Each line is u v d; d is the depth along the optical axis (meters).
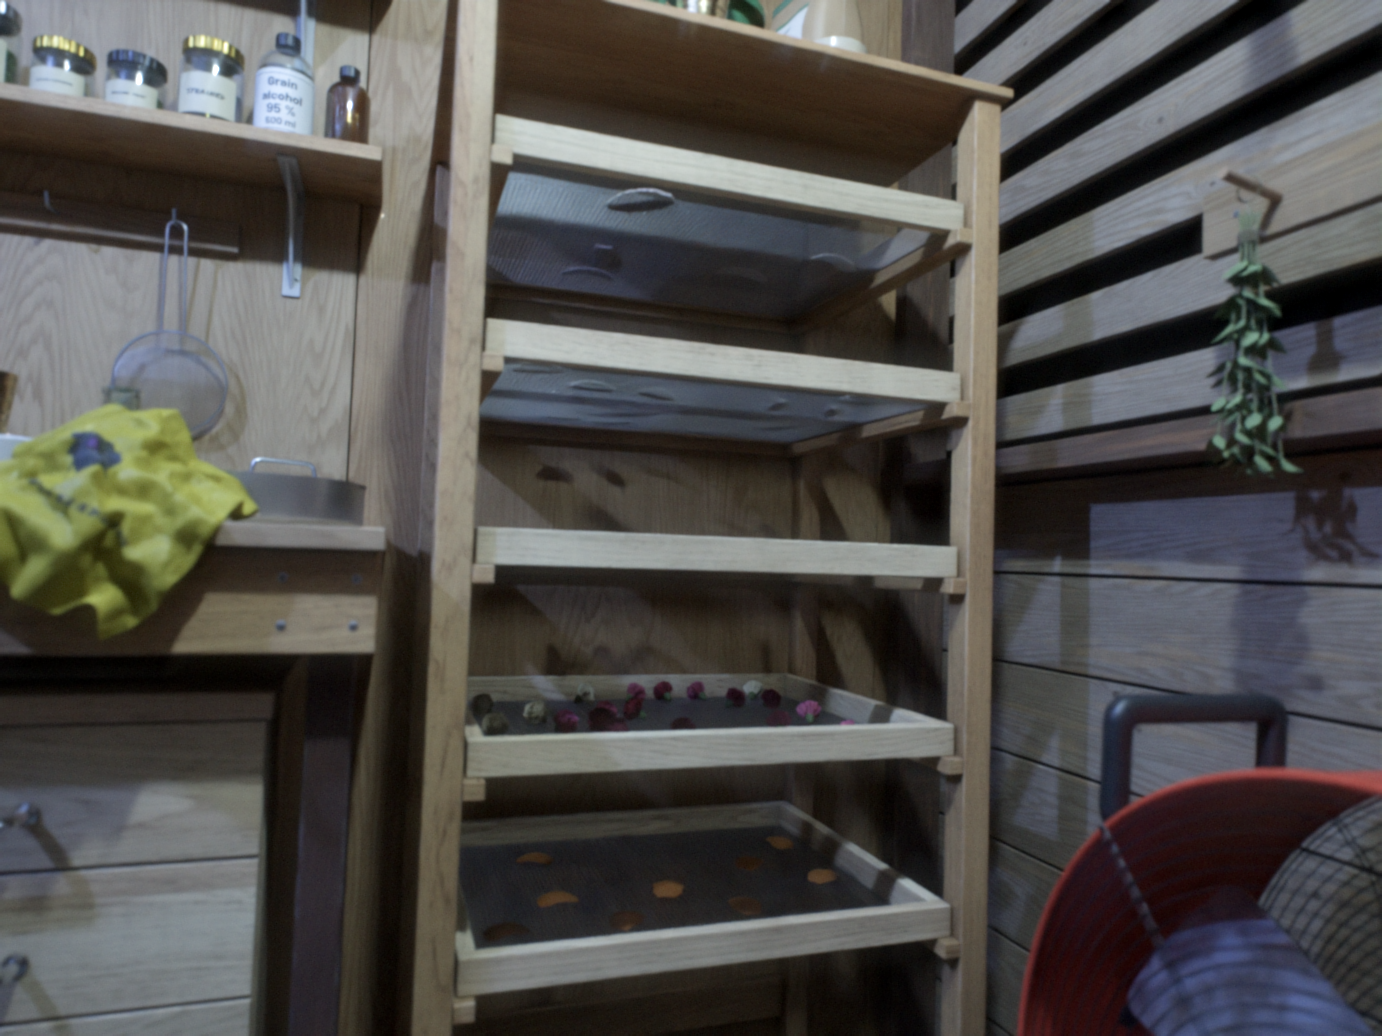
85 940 0.730
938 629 1.545
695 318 1.488
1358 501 0.895
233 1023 0.762
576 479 1.428
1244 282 0.851
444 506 0.876
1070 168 1.305
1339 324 0.921
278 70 1.193
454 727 0.872
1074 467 1.167
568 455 1.425
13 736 0.719
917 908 1.049
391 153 1.353
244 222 1.284
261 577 0.731
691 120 1.187
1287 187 0.868
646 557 0.956
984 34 1.535
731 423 1.327
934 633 1.542
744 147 1.259
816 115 1.163
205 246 1.251
